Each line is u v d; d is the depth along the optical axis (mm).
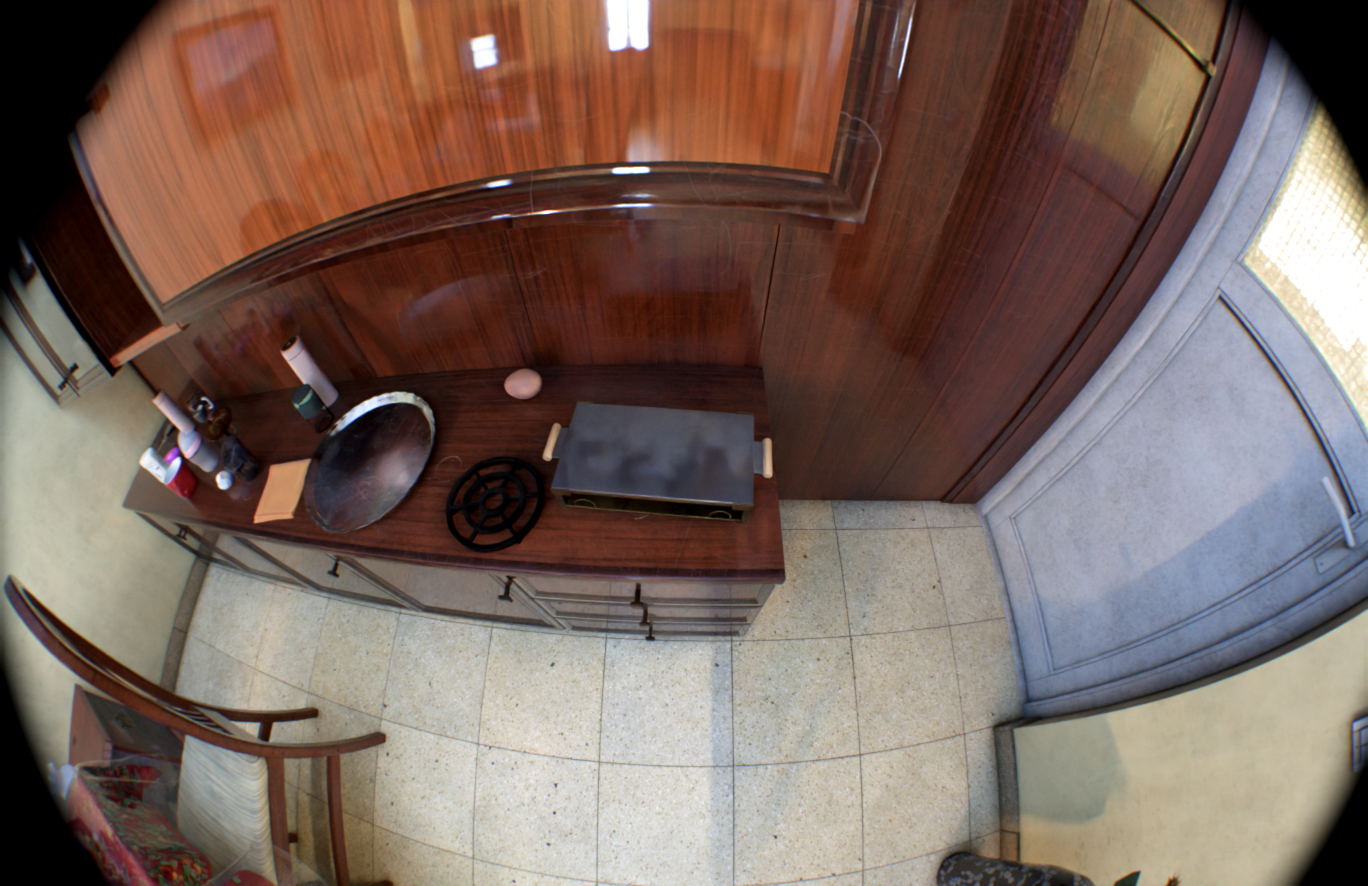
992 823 757
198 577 945
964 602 1136
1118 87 251
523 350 805
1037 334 717
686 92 202
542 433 746
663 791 858
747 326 768
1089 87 277
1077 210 464
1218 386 418
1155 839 288
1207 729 289
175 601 802
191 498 611
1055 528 960
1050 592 953
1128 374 671
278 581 961
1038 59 277
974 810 788
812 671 1035
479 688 964
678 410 702
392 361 796
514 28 150
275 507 619
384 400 773
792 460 1138
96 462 437
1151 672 527
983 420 971
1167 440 573
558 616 874
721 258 647
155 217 137
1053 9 198
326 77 134
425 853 681
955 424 991
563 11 146
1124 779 436
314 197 214
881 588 1165
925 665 1035
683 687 1008
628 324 763
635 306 729
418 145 207
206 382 734
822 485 1246
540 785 842
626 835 789
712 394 809
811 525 1273
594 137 226
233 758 381
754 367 855
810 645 1074
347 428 740
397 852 663
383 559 601
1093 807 484
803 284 684
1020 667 1011
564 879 706
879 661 1047
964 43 298
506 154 228
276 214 212
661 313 743
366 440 724
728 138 230
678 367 847
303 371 674
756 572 619
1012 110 361
